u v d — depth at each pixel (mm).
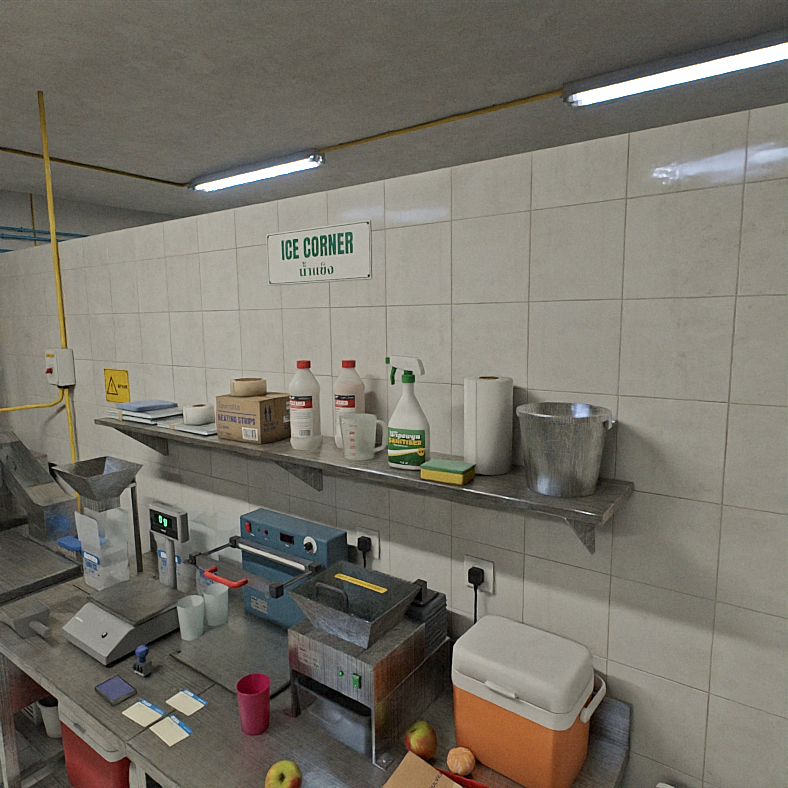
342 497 1729
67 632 1691
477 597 1485
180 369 2148
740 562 1114
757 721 1130
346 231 1593
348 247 1595
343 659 1238
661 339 1150
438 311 1451
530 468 1150
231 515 2069
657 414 1172
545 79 2459
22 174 3915
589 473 1108
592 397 1246
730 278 1068
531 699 1117
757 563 1097
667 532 1188
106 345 2450
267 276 1808
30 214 4523
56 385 2778
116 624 1649
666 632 1213
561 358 1277
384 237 1523
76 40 2055
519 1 1843
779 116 995
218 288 1959
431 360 1481
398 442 1328
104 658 1566
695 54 2205
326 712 1386
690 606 1179
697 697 1192
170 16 1902
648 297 1155
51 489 2577
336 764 1225
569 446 1085
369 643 1240
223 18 1920
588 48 2177
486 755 1207
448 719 1356
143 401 2102
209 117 2861
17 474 2727
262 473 1938
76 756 1951
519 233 1300
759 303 1045
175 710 1405
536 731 1120
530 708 1120
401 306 1517
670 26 2019
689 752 1215
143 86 2469
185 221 2023
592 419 1070
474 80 2458
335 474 1735
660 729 1245
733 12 1930
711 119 1055
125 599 1750
